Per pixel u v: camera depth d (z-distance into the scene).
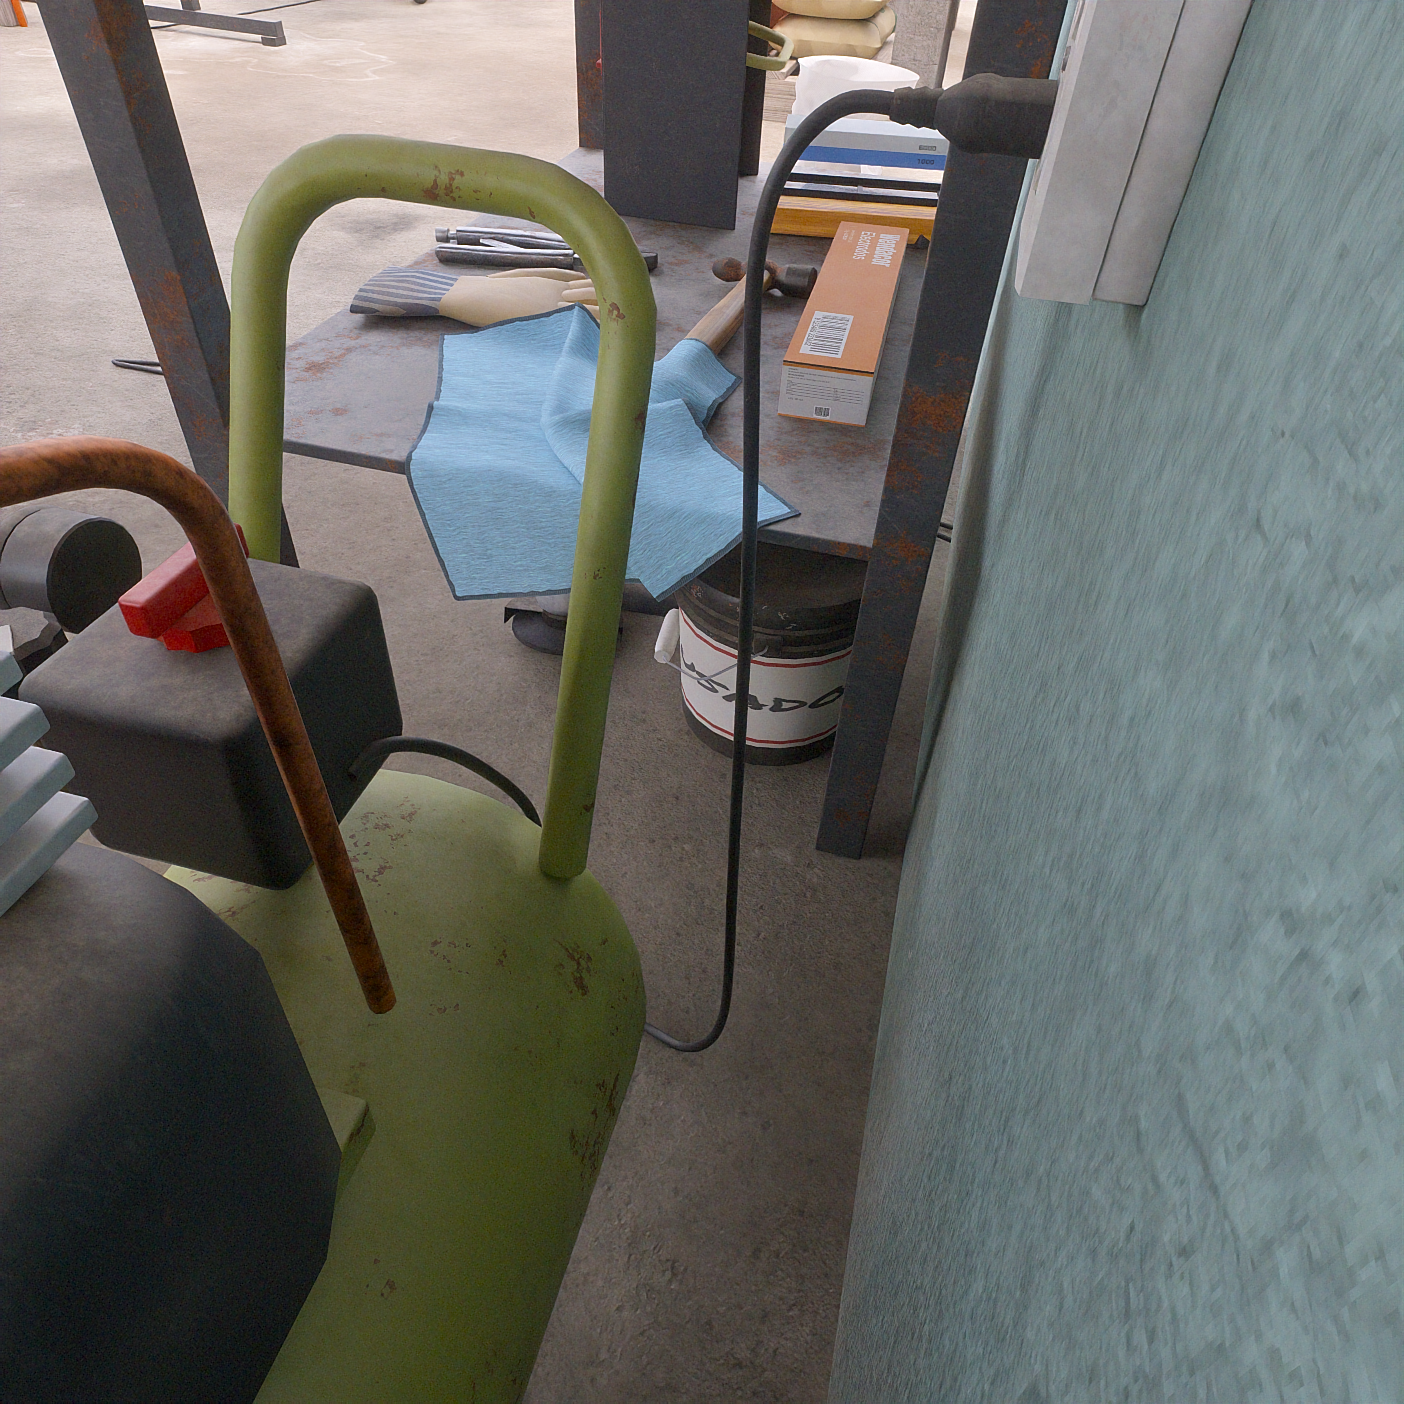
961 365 0.576
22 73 2.787
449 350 0.865
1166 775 0.187
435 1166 0.361
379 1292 0.331
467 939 0.412
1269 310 0.188
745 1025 0.745
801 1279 0.620
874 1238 0.501
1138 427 0.280
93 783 0.335
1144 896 0.185
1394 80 0.155
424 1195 0.354
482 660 1.045
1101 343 0.381
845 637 0.854
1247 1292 0.119
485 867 0.434
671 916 0.815
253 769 0.315
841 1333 0.569
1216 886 0.152
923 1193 0.374
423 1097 0.369
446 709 0.987
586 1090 0.434
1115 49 0.271
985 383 1.245
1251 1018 0.131
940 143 1.074
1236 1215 0.125
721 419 0.796
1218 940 0.147
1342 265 0.157
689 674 0.882
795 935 0.807
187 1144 0.189
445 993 0.394
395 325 0.902
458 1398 0.345
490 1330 0.363
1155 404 0.265
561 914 0.447
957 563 1.003
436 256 1.023
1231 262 0.222
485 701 0.998
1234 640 0.167
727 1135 0.684
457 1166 0.367
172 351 0.715
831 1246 0.635
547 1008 0.422
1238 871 0.145
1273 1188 0.117
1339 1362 0.099
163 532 1.193
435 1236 0.351
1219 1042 0.140
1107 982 0.197
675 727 0.982
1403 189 0.142
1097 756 0.244
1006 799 0.370
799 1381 0.582
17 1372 0.159
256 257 0.408
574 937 0.447
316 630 0.342
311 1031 0.365
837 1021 0.751
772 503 0.701
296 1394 0.304
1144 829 0.194
